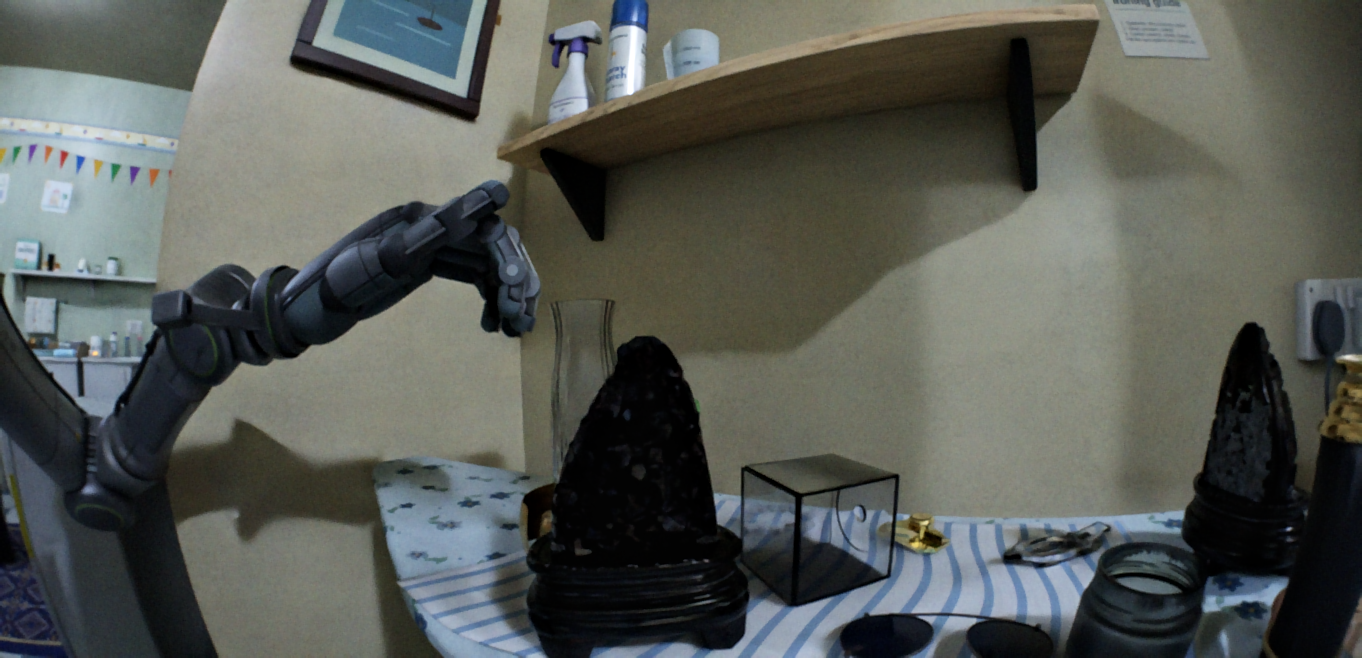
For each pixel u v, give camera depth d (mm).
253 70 371
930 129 483
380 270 231
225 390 368
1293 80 216
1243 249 290
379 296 286
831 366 535
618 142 608
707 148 628
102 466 162
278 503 410
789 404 558
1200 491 188
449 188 677
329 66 460
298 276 230
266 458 407
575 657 193
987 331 450
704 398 615
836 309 535
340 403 512
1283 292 258
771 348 572
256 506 382
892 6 501
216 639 271
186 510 292
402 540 315
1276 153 252
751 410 582
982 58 369
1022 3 417
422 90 599
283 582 388
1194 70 307
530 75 814
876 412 506
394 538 317
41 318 802
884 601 253
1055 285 413
